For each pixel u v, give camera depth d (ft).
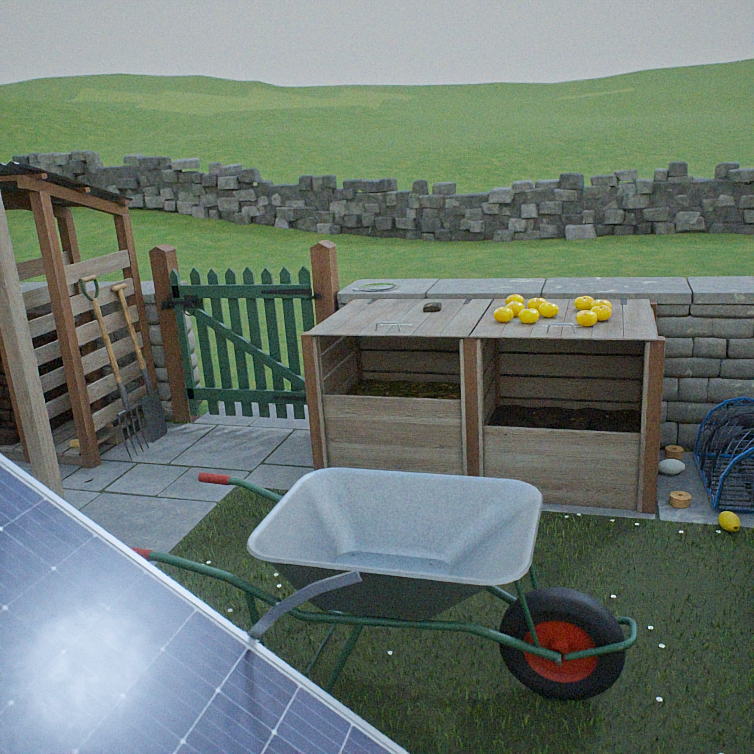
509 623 7.544
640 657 8.238
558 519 11.207
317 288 14.282
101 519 12.146
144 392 15.614
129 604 5.825
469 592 6.736
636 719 7.395
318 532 8.423
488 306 13.191
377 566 8.282
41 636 5.243
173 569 10.578
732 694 7.628
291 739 5.617
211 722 5.391
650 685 7.823
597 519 11.132
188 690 5.499
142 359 14.961
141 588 6.003
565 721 7.430
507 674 8.119
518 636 7.547
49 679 5.029
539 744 7.131
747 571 9.628
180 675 5.563
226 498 12.502
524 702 7.710
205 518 11.962
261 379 15.246
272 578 10.197
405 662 8.409
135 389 16.329
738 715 7.359
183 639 5.826
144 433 15.698
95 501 12.788
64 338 13.365
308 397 12.254
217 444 14.861
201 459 14.203
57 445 14.600
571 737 7.233
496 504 8.230
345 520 8.710
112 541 6.209
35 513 6.050
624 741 7.145
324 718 5.919
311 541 8.235
